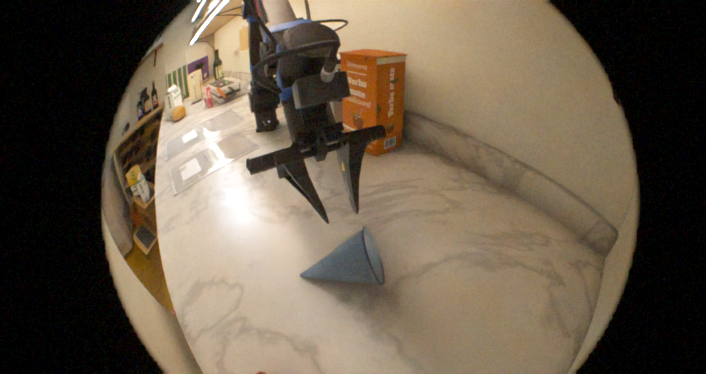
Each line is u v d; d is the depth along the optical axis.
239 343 0.218
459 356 0.214
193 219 0.367
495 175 0.433
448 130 0.470
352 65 0.423
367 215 0.379
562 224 0.352
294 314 0.257
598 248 0.288
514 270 0.294
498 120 0.394
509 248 0.323
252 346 0.219
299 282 0.291
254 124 0.662
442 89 0.449
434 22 0.370
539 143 0.350
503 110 0.376
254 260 0.312
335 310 0.264
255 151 0.536
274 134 0.598
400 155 0.508
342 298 0.276
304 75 0.242
